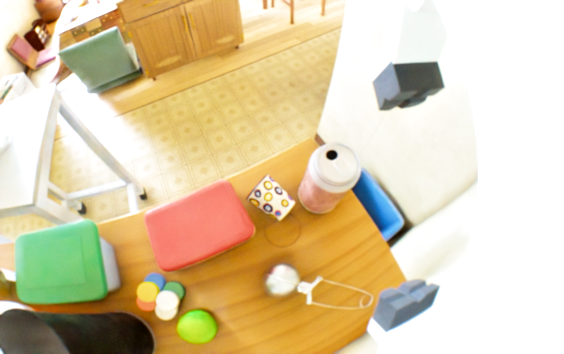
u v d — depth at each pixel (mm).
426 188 508
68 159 1522
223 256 298
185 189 1213
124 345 159
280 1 2387
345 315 180
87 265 245
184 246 268
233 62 1854
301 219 308
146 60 1715
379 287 188
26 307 200
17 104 658
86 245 266
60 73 2284
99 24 2273
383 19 562
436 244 241
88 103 1900
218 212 292
